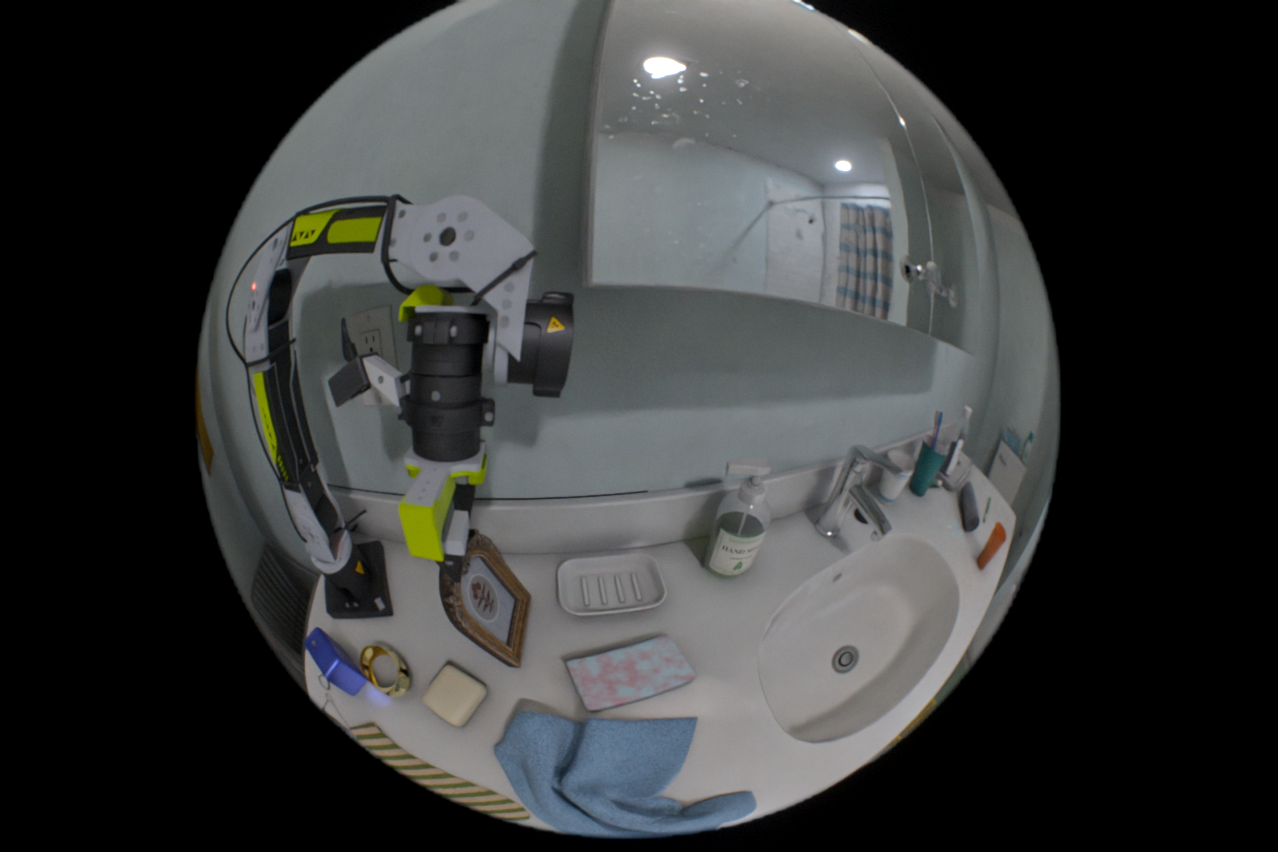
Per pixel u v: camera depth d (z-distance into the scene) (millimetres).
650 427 371
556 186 248
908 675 115
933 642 132
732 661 246
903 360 420
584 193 171
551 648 266
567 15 99
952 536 291
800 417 410
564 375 206
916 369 441
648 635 292
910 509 414
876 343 389
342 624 169
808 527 438
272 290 93
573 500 383
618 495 396
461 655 225
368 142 143
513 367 197
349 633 164
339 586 197
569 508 374
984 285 427
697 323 331
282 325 130
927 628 190
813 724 161
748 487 333
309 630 103
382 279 242
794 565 371
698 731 158
